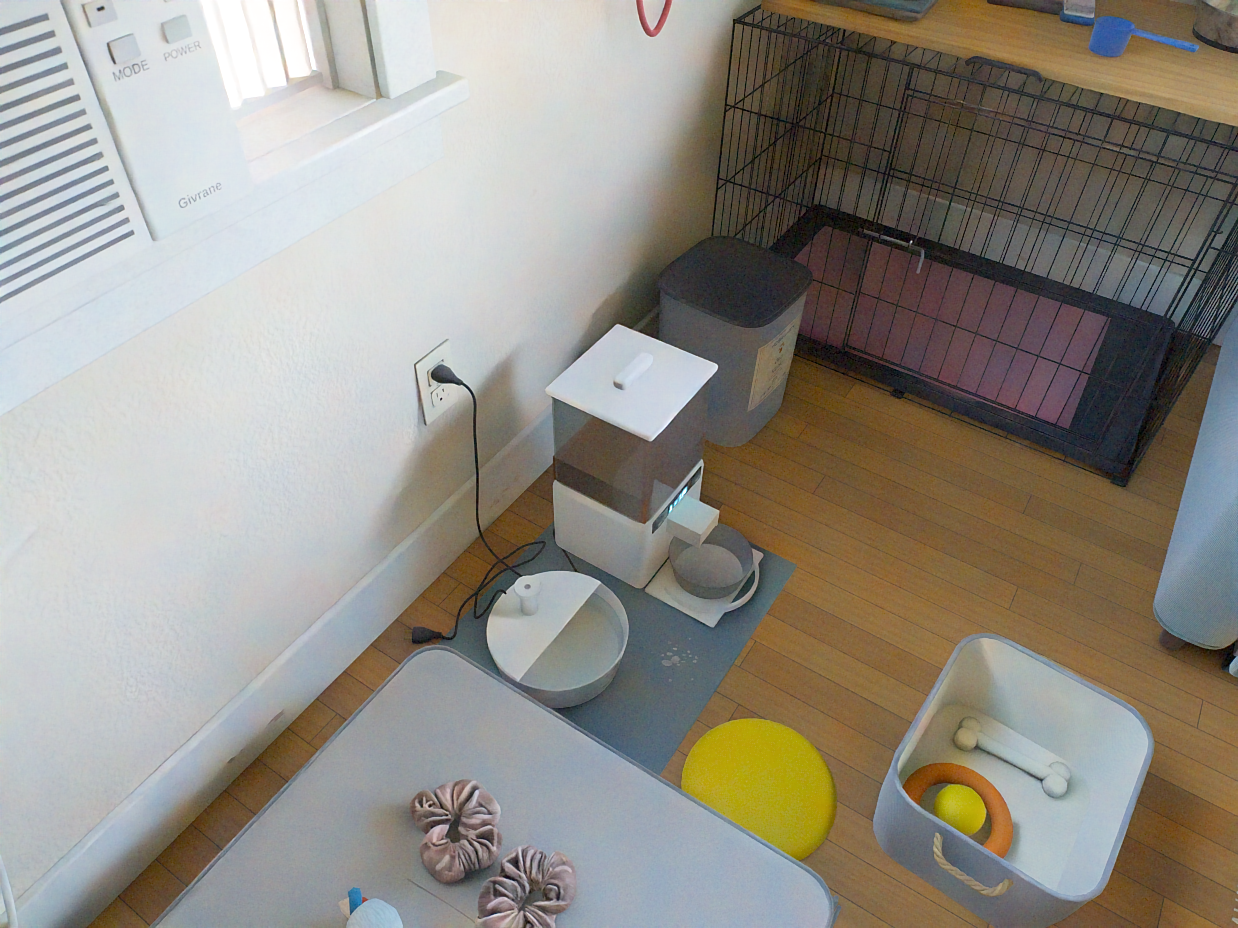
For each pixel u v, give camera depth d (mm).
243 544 1072
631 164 1492
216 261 858
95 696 969
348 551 1260
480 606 1436
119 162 673
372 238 1048
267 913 964
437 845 988
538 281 1396
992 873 1030
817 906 990
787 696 1337
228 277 878
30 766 930
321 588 1241
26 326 695
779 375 1682
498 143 1173
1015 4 1560
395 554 1345
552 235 1376
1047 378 1839
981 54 1416
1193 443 1749
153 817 1109
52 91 610
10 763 906
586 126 1332
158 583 982
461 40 1037
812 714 1317
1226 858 1175
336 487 1180
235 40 892
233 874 996
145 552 948
